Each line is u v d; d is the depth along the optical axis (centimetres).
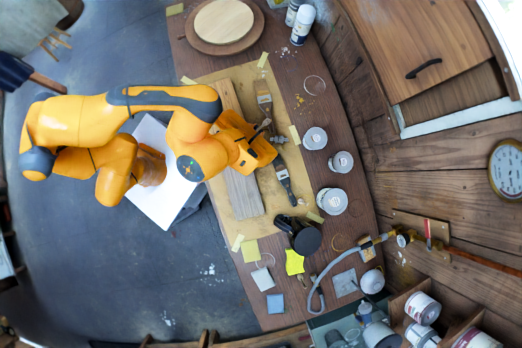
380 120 69.0
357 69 71.3
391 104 57.8
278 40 90.0
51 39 167.4
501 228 27.5
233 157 56.3
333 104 90.0
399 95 52.8
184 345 147.4
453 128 38.7
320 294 85.3
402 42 43.1
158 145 101.2
